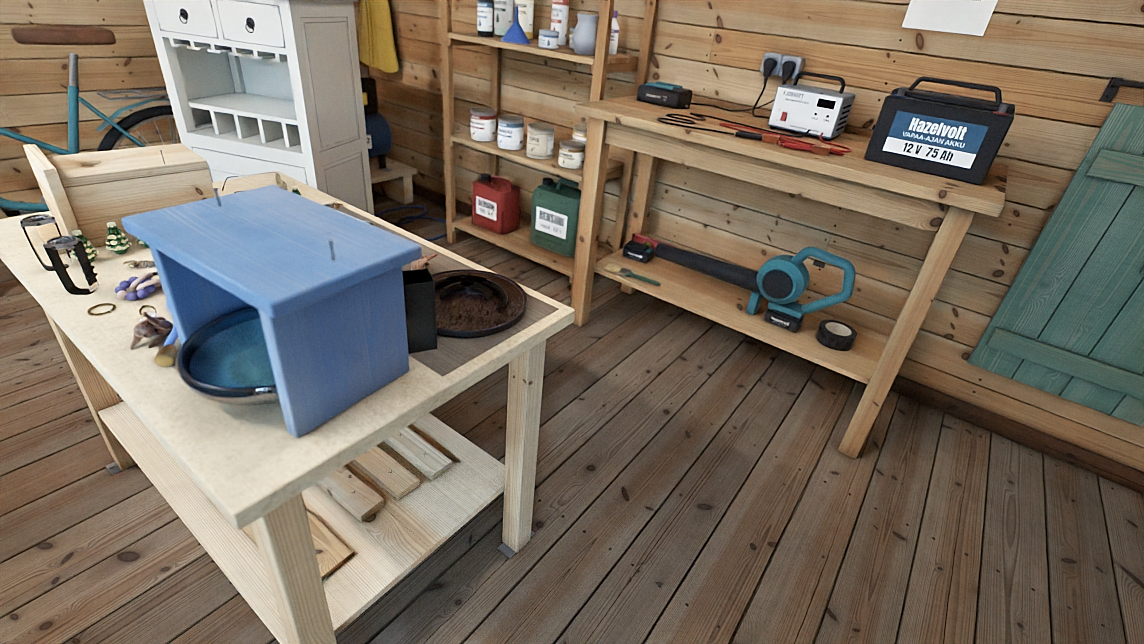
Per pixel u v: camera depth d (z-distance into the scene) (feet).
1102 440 5.509
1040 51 4.778
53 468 4.477
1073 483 5.478
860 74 5.640
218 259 1.982
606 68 6.253
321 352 2.121
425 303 2.624
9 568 3.742
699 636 3.791
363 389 2.386
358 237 2.257
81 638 3.410
